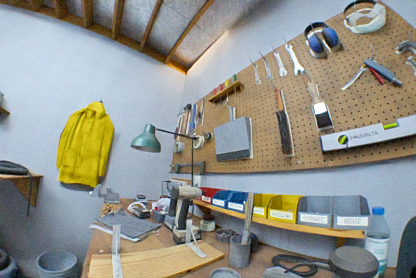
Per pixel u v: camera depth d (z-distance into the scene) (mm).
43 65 669
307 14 478
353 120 292
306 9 483
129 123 1233
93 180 864
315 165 370
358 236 153
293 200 400
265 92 618
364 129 242
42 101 678
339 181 310
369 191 228
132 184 1134
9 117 455
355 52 285
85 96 962
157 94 1514
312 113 413
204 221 604
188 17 1090
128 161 1158
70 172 736
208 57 1403
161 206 776
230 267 296
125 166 1129
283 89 536
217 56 1220
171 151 1498
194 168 976
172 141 1534
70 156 762
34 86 620
